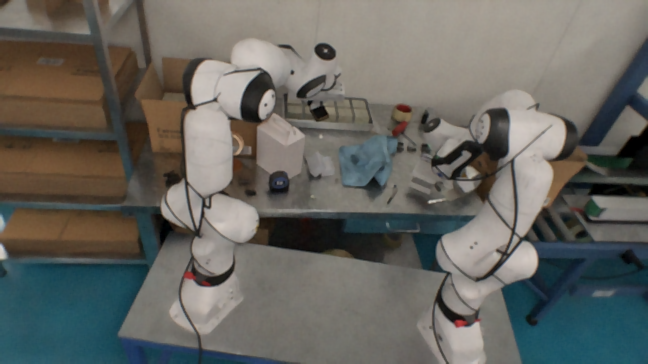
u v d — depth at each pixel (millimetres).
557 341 2003
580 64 2008
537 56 1961
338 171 1603
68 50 1621
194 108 865
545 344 1983
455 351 1145
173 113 1431
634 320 2153
